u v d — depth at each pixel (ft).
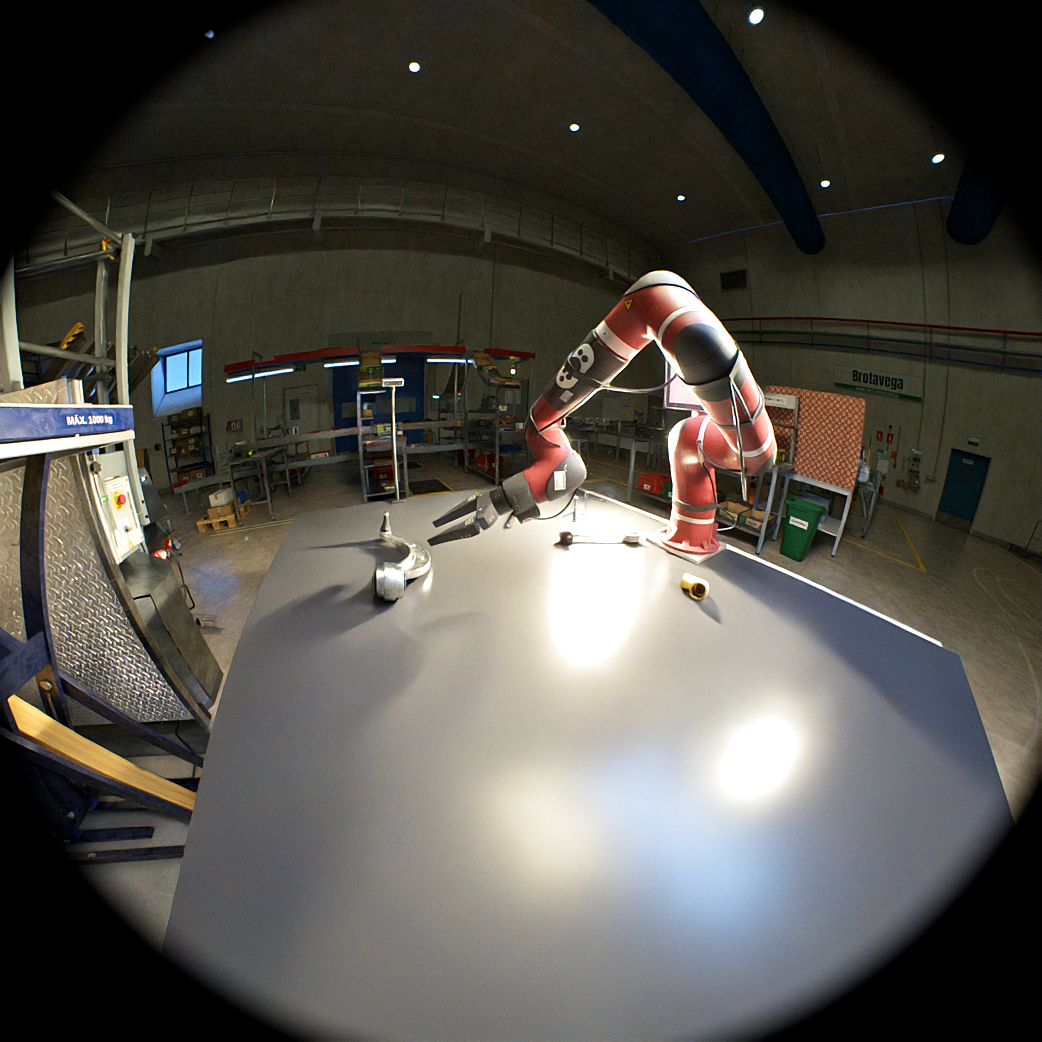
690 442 2.280
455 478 16.390
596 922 0.330
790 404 7.519
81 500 0.861
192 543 6.814
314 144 9.377
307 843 0.437
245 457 8.899
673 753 0.914
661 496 11.436
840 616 1.518
